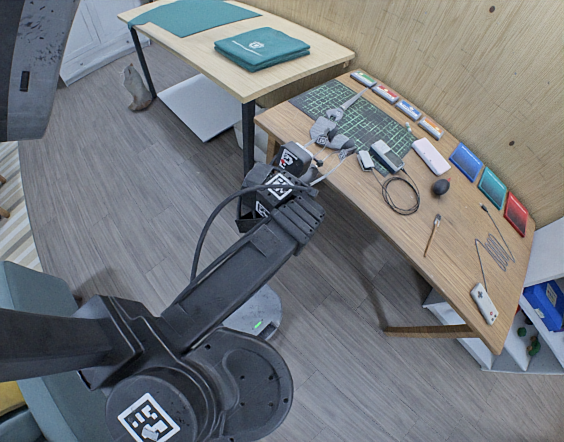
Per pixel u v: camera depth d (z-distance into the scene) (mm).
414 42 736
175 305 229
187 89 1828
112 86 1924
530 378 969
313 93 852
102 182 1428
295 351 1090
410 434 877
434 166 716
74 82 1970
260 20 1060
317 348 1103
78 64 1850
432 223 637
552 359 617
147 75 1624
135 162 1521
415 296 1257
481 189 716
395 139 780
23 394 395
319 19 974
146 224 1326
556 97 428
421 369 1057
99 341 161
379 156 712
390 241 614
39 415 378
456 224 645
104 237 1260
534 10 329
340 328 1157
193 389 170
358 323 1173
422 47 726
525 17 367
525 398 900
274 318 1016
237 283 251
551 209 618
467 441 815
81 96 1850
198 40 908
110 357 168
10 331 79
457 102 758
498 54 518
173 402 142
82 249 1207
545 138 531
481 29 510
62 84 1959
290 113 787
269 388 207
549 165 560
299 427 907
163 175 1490
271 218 292
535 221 705
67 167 1460
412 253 588
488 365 976
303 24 1059
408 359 1085
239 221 361
